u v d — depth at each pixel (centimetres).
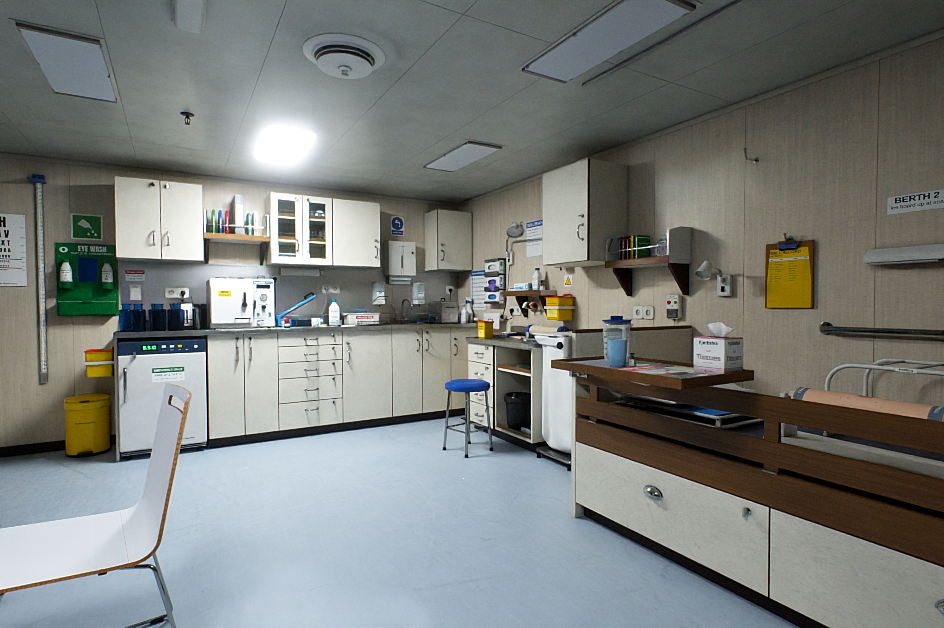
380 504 278.8
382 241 511.4
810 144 247.3
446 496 290.1
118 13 192.1
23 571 125.7
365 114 293.9
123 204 375.8
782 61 231.5
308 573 207.8
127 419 355.5
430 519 259.2
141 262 408.5
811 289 246.5
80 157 379.1
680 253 299.0
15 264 370.0
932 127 207.9
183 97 269.5
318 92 263.3
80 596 192.5
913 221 213.6
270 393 404.9
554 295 415.2
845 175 234.8
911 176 214.0
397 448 386.6
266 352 402.7
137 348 357.5
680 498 205.6
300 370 416.2
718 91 263.8
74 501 285.4
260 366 400.6
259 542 235.0
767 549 175.7
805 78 248.3
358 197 497.9
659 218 324.4
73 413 365.4
